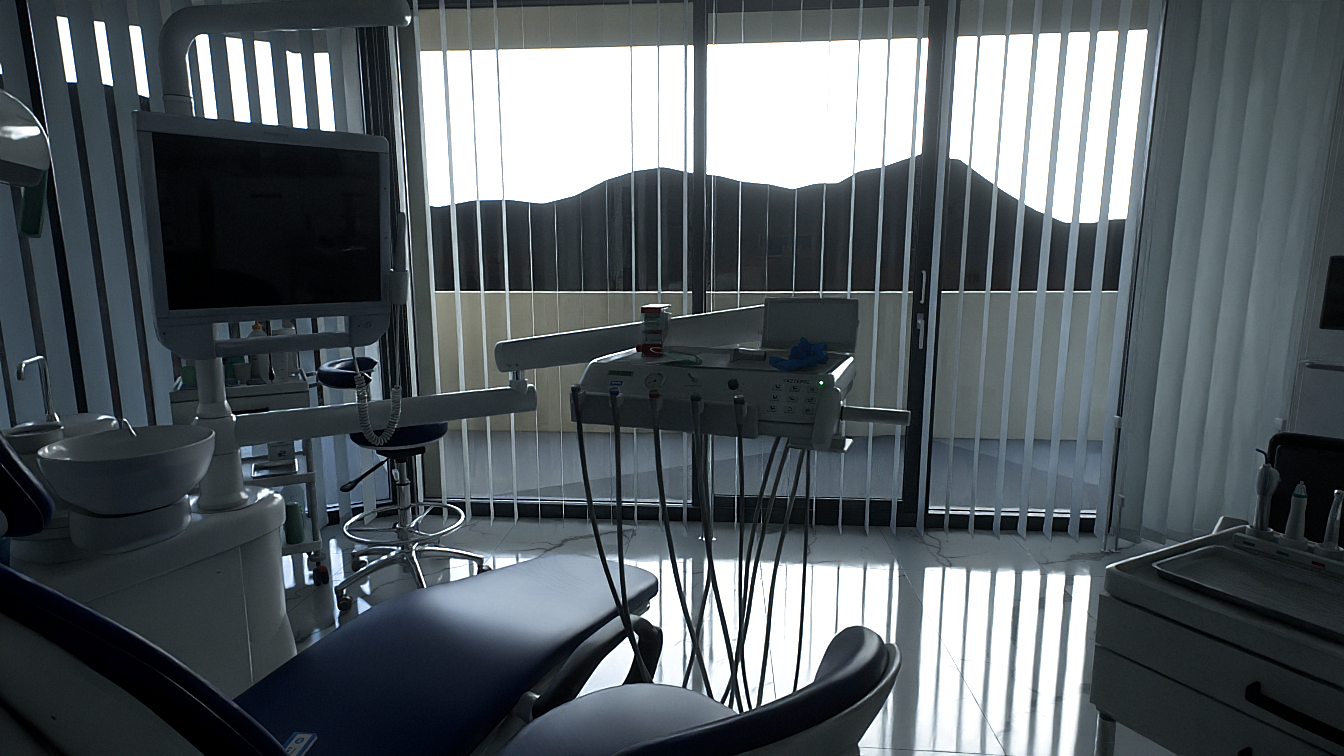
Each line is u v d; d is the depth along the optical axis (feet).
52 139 9.783
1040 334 11.021
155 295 4.868
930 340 11.305
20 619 2.623
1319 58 10.275
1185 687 3.474
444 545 11.567
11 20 9.608
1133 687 3.682
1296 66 10.245
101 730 2.706
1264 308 10.766
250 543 6.141
